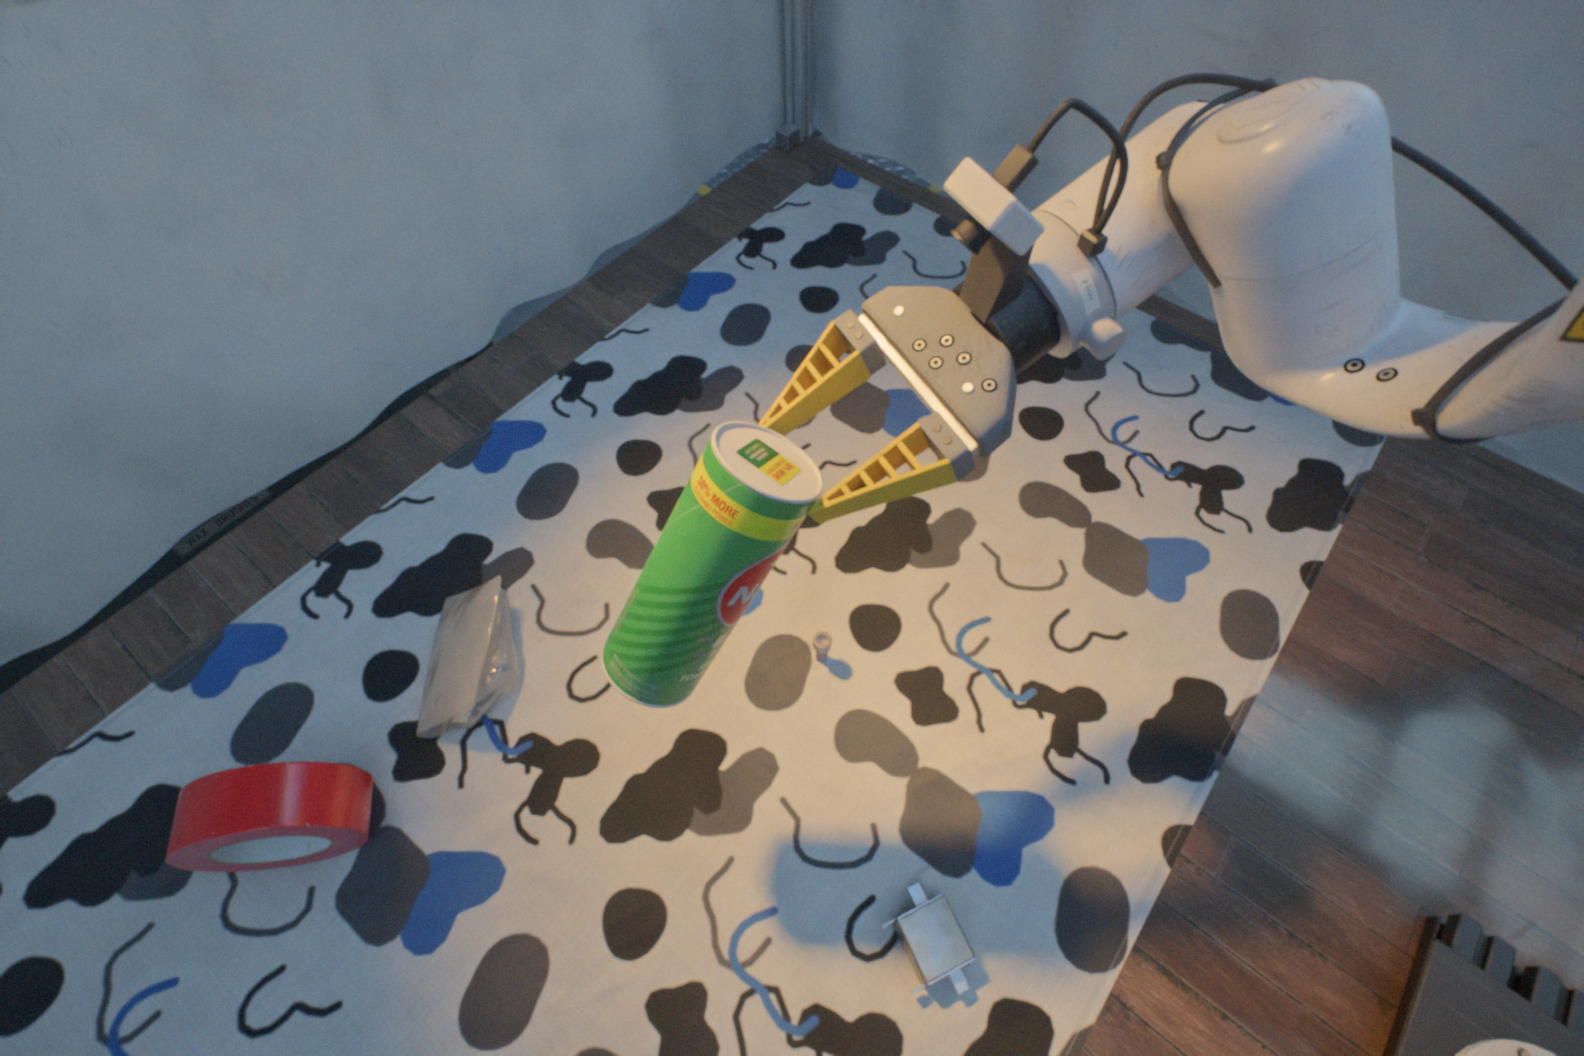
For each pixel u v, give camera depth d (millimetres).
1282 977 597
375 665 735
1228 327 373
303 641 748
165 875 636
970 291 389
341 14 659
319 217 730
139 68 573
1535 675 729
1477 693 720
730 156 1164
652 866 640
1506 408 261
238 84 622
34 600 712
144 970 600
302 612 765
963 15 938
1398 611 765
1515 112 688
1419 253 813
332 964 602
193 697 718
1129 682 725
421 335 891
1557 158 691
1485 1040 535
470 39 745
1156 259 380
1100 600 771
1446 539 810
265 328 741
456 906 624
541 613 764
